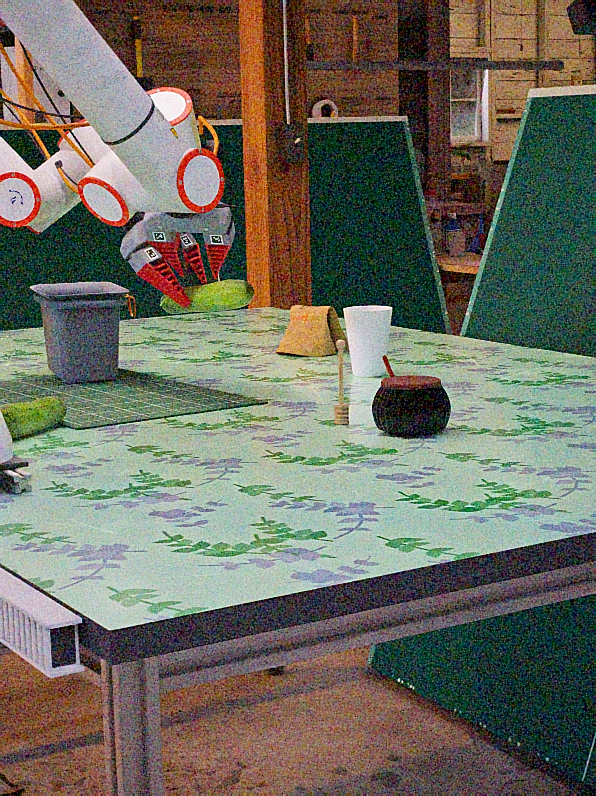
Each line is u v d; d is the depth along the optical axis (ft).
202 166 6.202
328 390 7.431
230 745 10.194
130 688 3.940
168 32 22.301
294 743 10.200
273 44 14.029
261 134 14.172
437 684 10.695
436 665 10.755
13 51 20.894
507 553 4.505
